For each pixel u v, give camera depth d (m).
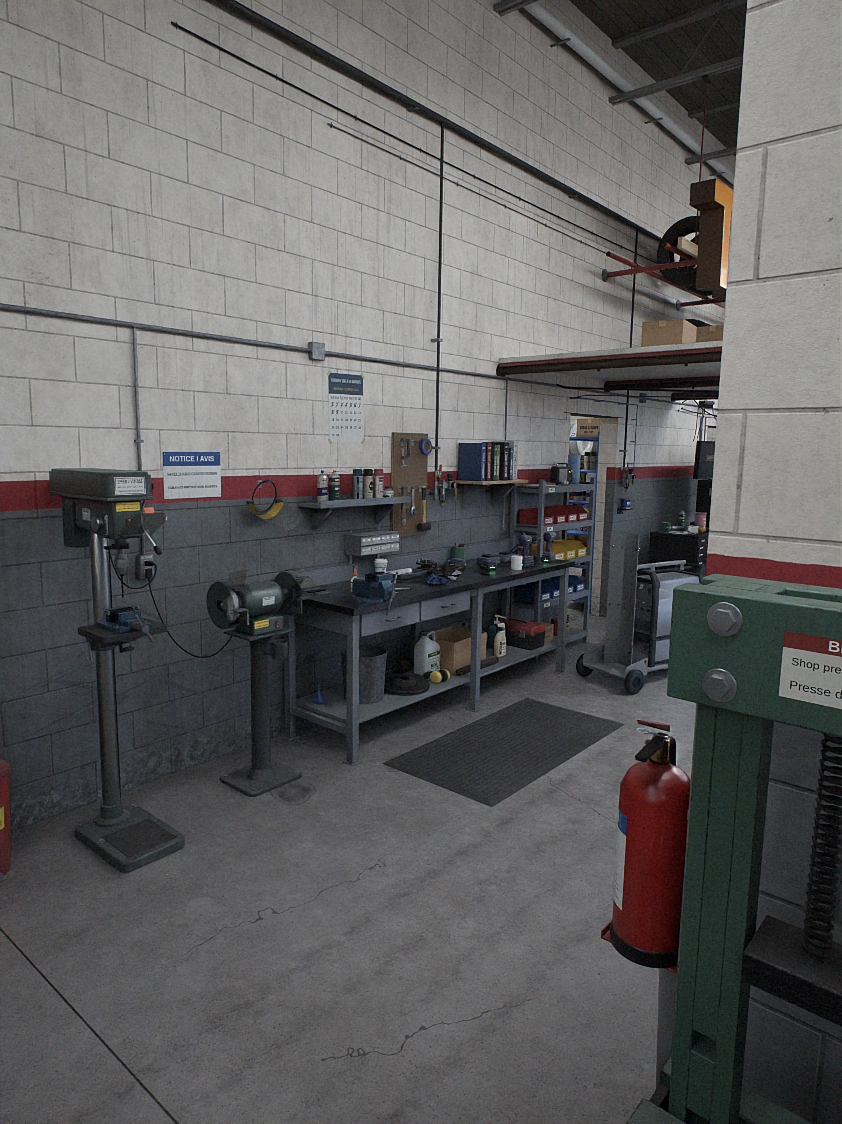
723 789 0.926
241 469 4.093
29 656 3.330
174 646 3.890
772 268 1.152
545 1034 2.237
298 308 4.275
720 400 1.223
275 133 4.030
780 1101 1.274
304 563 4.516
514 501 6.100
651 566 5.634
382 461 4.944
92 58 3.264
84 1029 2.228
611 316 7.171
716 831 0.938
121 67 3.364
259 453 4.174
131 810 3.459
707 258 6.279
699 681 0.886
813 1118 1.241
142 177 3.493
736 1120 0.996
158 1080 2.054
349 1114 1.959
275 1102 1.991
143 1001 2.343
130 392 3.559
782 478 1.173
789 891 1.229
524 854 3.228
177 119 3.594
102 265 3.394
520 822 3.504
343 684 4.502
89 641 3.198
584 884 3.012
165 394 3.699
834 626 0.785
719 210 6.166
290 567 4.435
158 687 3.844
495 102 5.456
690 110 7.965
